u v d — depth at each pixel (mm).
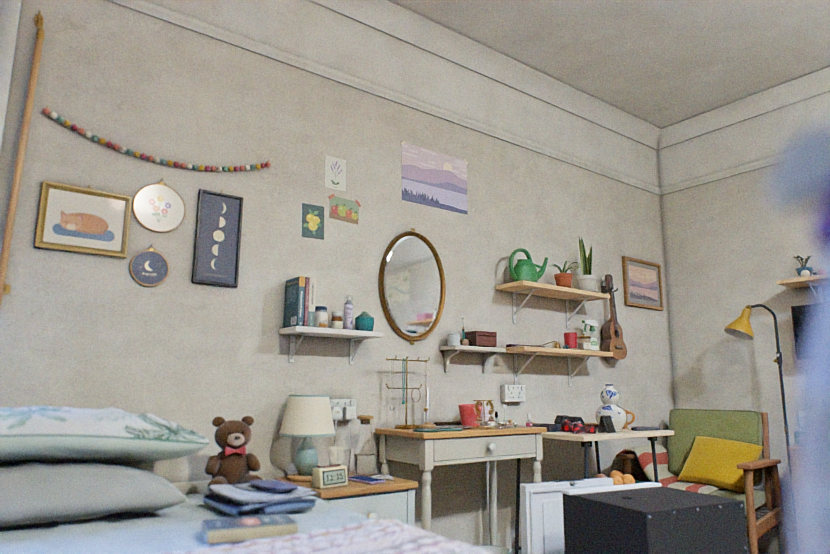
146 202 2127
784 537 3269
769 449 3367
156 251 2124
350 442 2493
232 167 2327
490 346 2904
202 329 2193
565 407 3330
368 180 2737
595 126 3889
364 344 2601
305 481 2161
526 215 3359
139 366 2048
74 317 1951
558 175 3584
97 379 1966
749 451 3219
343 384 2512
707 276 3906
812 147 303
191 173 2249
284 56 2542
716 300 3841
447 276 2943
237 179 2356
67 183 1994
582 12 2915
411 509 2167
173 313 2139
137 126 2155
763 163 3685
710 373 3819
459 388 2889
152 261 2111
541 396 3226
